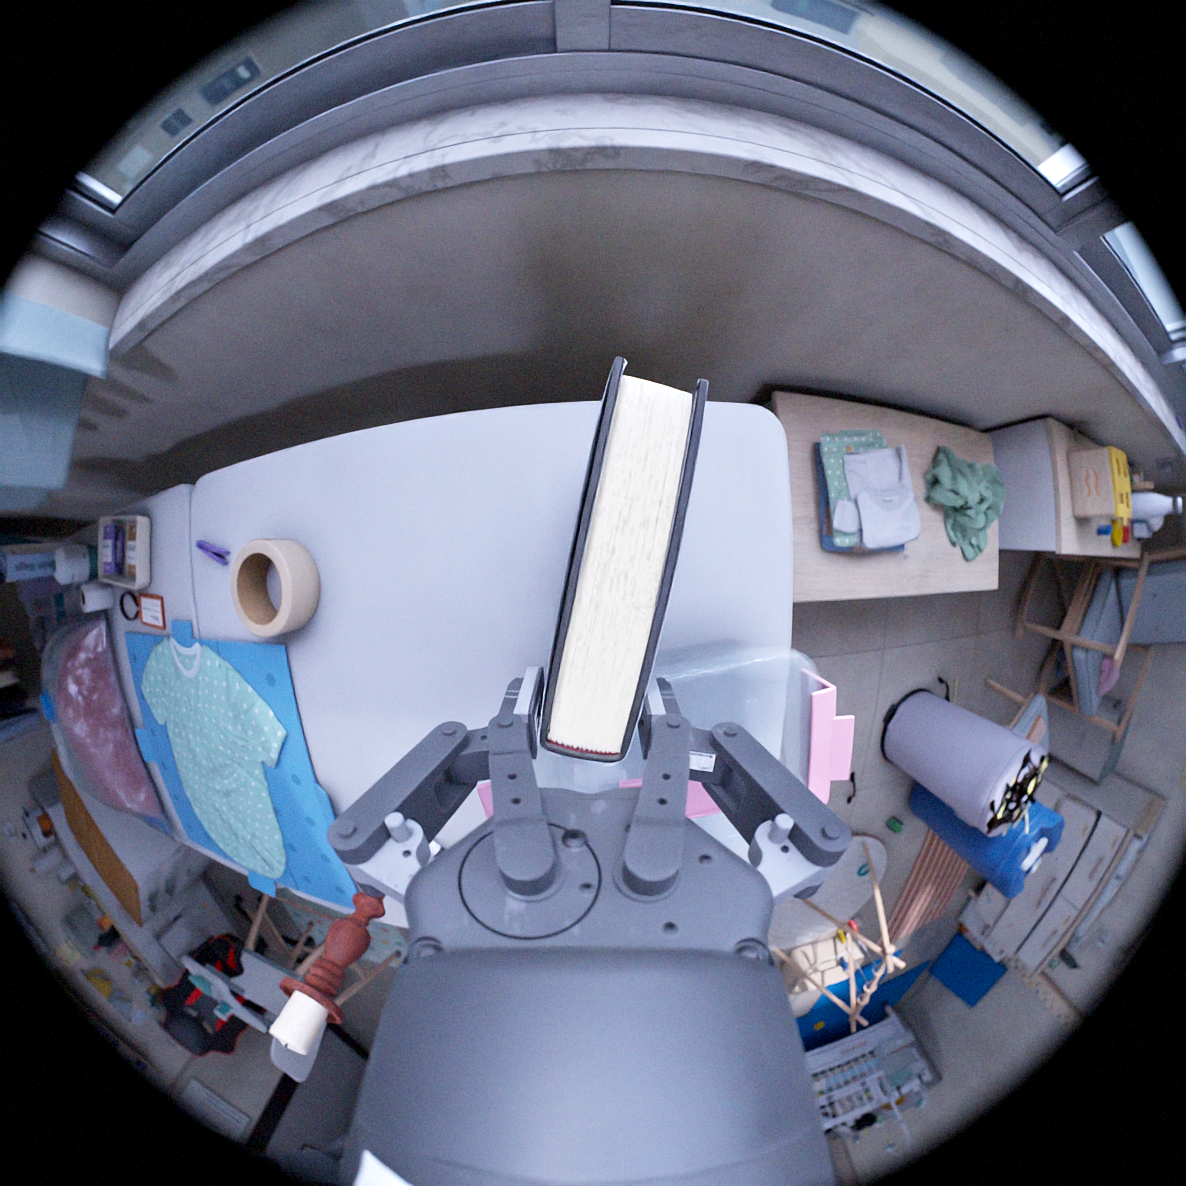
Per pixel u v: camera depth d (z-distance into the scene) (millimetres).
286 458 341
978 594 1083
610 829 83
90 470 423
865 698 1133
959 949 1243
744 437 334
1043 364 278
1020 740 621
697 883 67
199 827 405
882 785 1174
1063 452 411
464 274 326
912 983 1417
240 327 292
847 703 1135
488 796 238
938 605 1091
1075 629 729
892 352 430
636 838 72
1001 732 697
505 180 201
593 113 148
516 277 345
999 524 628
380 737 373
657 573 137
